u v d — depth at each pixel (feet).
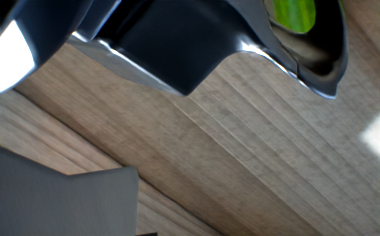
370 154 0.981
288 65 0.348
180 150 1.023
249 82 0.888
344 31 0.392
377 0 0.754
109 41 0.329
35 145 0.943
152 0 0.322
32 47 0.265
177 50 0.339
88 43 0.343
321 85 0.362
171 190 1.114
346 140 0.961
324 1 0.407
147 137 1.006
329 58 0.387
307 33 0.410
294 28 0.710
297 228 1.168
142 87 0.919
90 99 0.950
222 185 1.086
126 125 0.989
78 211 0.179
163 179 1.090
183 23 0.332
